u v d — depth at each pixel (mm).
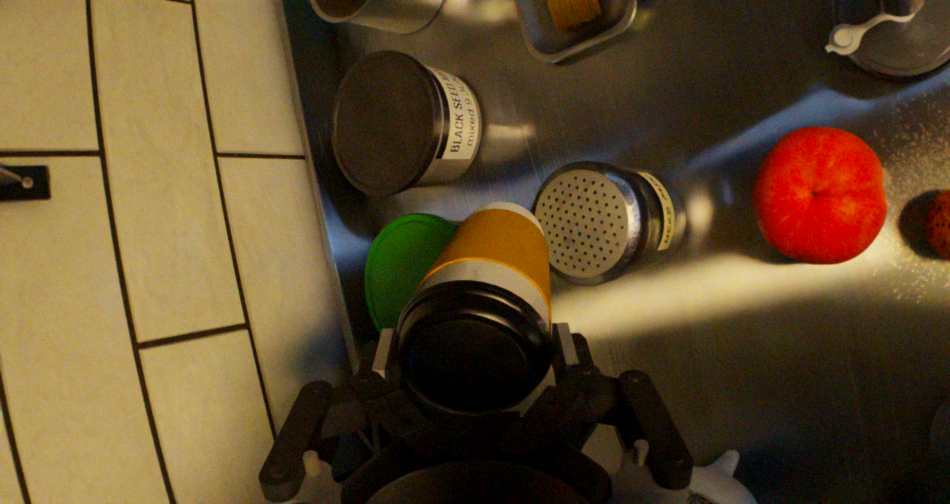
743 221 432
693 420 467
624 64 472
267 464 199
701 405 463
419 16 559
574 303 519
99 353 424
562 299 525
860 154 329
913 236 365
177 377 468
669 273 469
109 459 412
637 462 204
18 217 395
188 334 486
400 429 208
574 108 501
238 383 509
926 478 368
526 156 531
